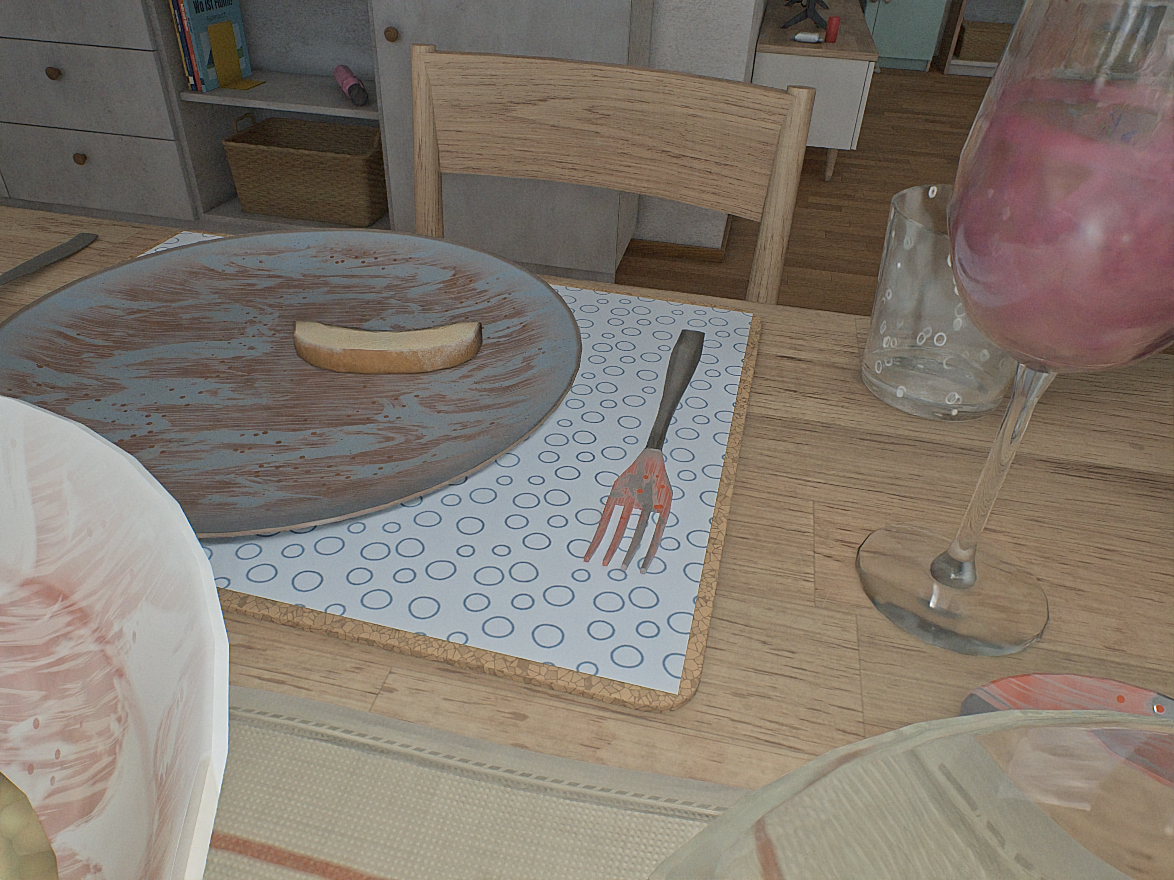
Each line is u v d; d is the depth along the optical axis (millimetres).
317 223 2278
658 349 427
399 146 2049
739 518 326
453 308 436
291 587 281
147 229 544
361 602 277
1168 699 245
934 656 273
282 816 218
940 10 4604
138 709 154
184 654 135
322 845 212
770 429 379
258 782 226
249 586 281
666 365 414
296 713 244
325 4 2238
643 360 417
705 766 236
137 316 414
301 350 385
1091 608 293
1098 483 354
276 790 224
